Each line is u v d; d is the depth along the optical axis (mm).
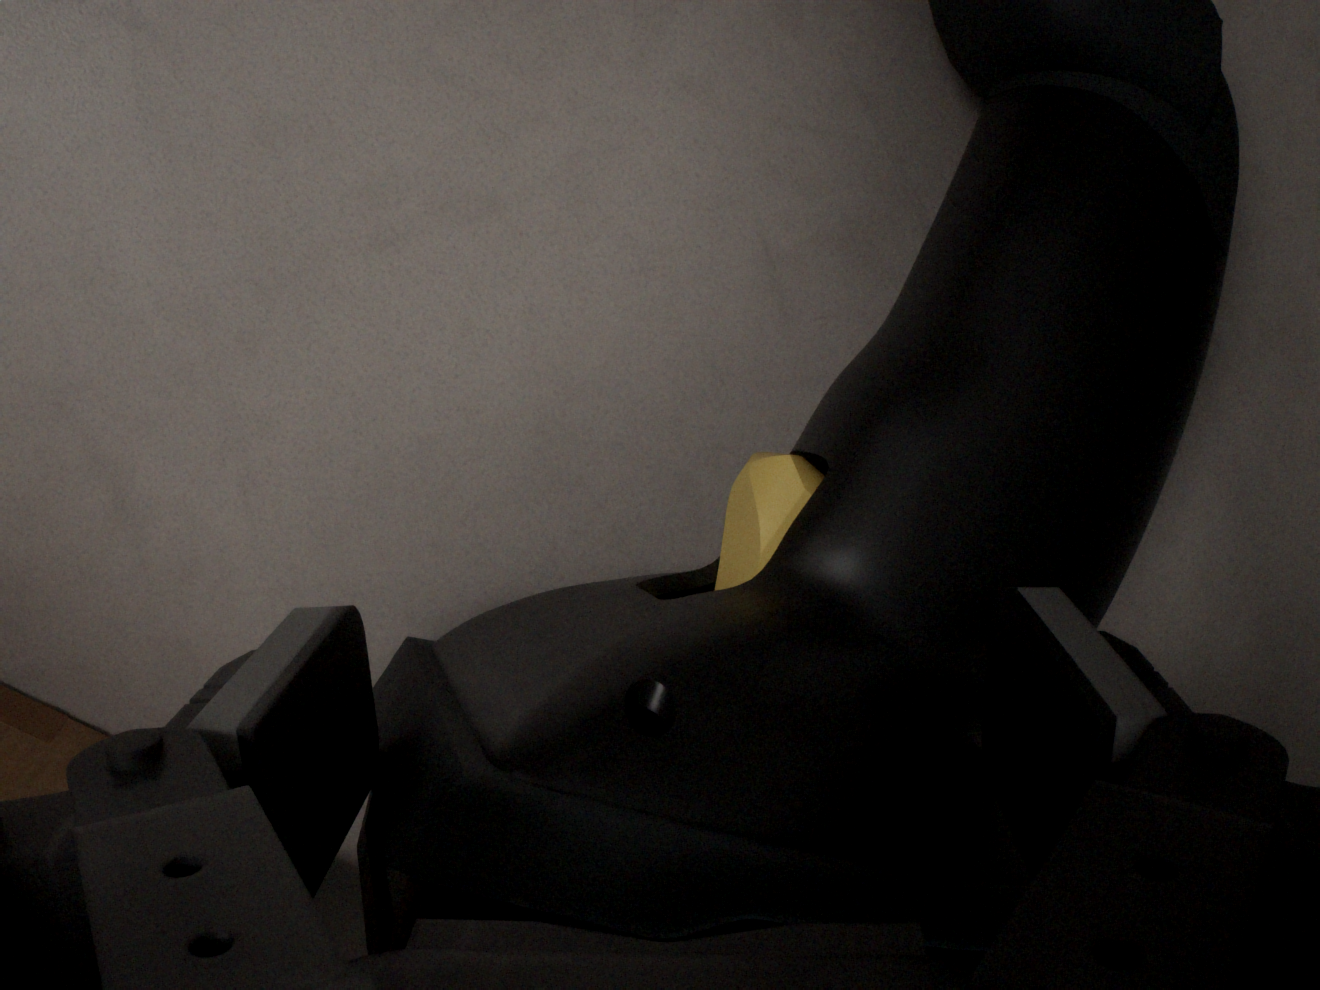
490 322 157
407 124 147
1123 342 108
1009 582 116
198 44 146
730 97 140
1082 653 89
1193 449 148
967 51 118
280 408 166
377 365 162
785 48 136
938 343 116
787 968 60
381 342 160
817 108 139
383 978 66
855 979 58
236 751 104
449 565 172
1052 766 91
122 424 169
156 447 170
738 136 142
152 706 187
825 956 61
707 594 126
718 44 137
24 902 97
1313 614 154
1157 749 70
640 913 106
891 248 145
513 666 129
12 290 163
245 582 177
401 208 152
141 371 166
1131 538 117
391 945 121
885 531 118
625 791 106
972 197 116
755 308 152
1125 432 111
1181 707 85
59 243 159
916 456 116
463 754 112
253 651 134
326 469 169
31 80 150
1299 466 145
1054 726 90
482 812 107
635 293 153
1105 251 106
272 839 70
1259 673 160
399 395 163
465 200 151
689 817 105
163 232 157
